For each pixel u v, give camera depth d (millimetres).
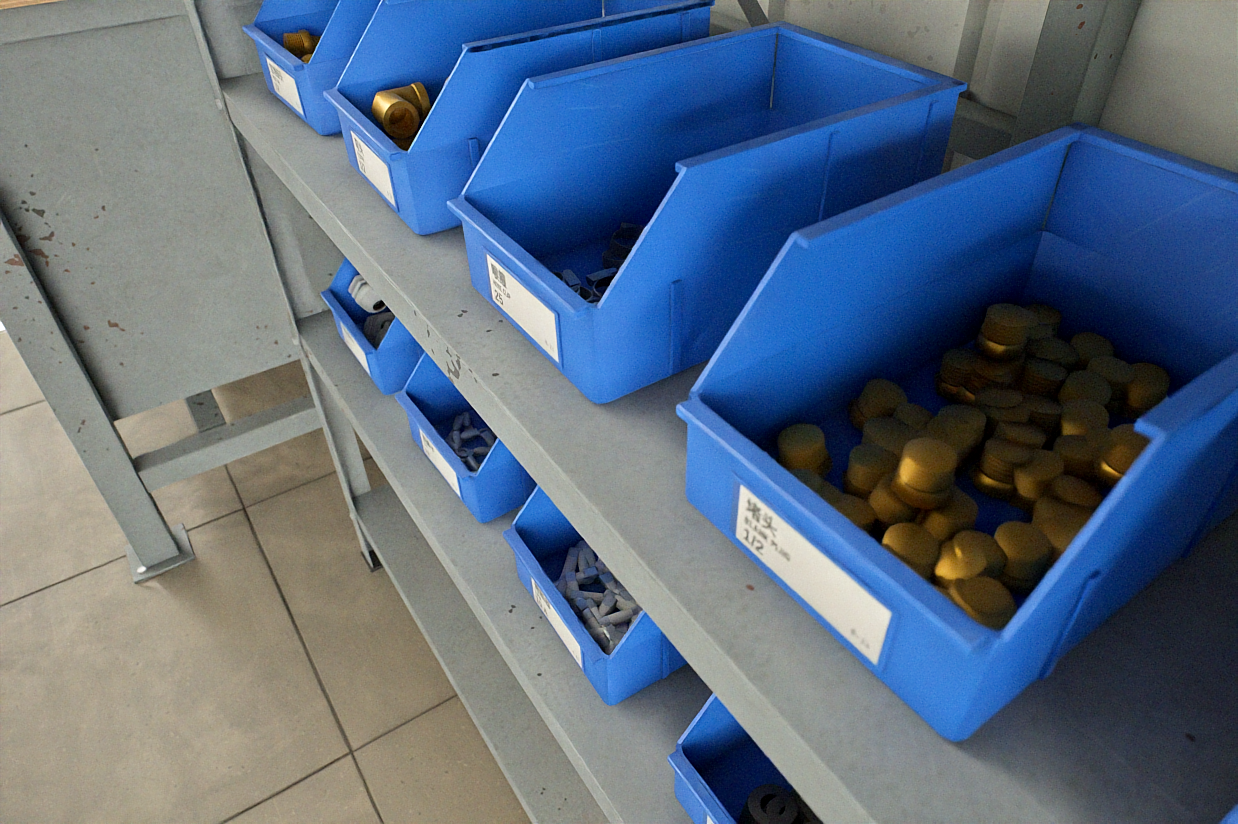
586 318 401
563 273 512
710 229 408
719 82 551
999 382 406
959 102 672
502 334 486
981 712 282
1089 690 305
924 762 286
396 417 870
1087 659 315
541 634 663
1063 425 386
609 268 514
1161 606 333
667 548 360
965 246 410
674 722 604
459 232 582
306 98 706
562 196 529
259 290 1189
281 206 936
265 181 912
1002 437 375
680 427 421
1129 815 271
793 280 345
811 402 402
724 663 323
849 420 416
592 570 692
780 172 414
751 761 576
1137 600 335
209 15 804
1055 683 308
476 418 861
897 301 400
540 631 665
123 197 1032
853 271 366
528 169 505
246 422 1260
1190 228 387
